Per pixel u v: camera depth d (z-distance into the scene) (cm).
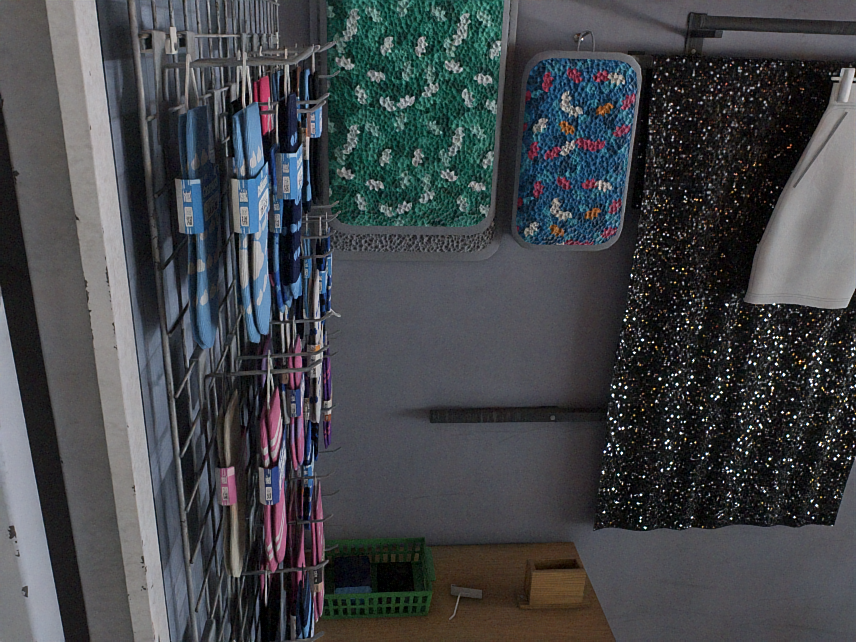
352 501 182.7
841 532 199.6
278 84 103.0
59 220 44.2
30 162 42.9
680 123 150.3
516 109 151.9
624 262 166.1
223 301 74.3
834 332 172.1
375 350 168.6
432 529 187.8
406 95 144.9
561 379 175.4
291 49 95.7
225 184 87.0
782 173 155.7
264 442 61.6
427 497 184.2
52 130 42.4
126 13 49.5
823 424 180.7
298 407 88.0
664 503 187.0
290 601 106.0
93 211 43.0
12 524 46.5
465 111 146.8
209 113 77.5
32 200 43.7
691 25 148.6
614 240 157.8
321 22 139.2
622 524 188.0
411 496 183.7
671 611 204.6
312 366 63.2
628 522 187.5
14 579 47.9
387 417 175.1
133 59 46.4
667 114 149.5
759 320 168.1
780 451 182.7
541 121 147.0
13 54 40.8
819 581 205.3
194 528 70.3
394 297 164.4
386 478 181.2
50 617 51.4
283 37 143.2
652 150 151.5
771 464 184.3
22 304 49.1
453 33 141.5
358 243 156.8
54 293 45.8
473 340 169.8
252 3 109.6
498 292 166.1
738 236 159.8
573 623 165.0
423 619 164.6
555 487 186.4
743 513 190.4
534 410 175.2
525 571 171.3
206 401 64.5
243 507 68.3
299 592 78.2
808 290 161.1
